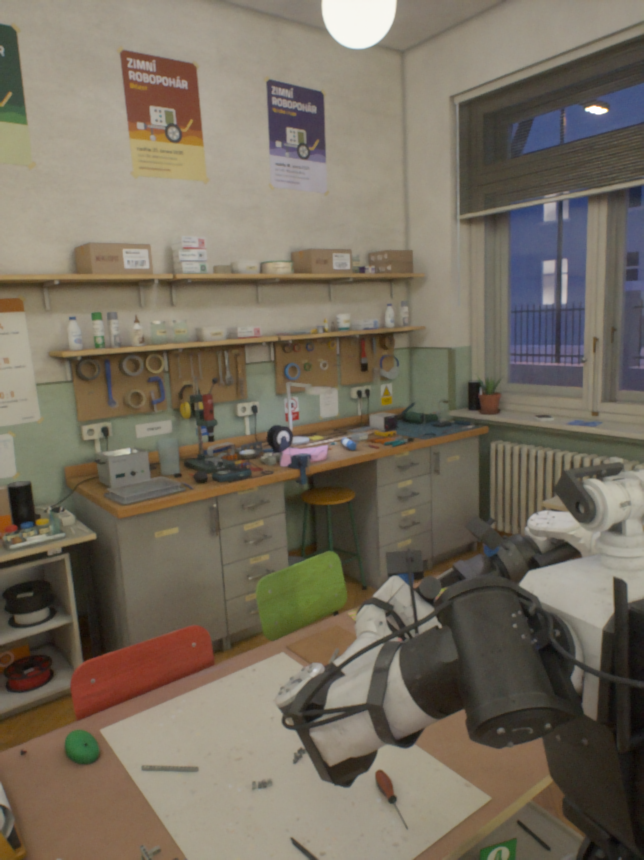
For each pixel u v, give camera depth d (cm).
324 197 400.4
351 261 389.3
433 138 415.1
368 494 369.3
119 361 331.7
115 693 154.8
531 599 71.3
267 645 176.6
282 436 357.2
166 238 341.5
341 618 190.1
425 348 448.9
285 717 79.5
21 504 275.6
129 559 276.8
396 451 358.0
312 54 382.7
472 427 402.9
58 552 264.3
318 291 406.3
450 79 397.5
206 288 359.1
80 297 318.3
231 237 364.7
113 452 310.8
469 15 375.1
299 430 405.9
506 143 379.2
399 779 123.5
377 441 370.9
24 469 312.0
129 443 342.7
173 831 113.6
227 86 352.2
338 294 416.3
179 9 331.1
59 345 315.0
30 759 134.7
